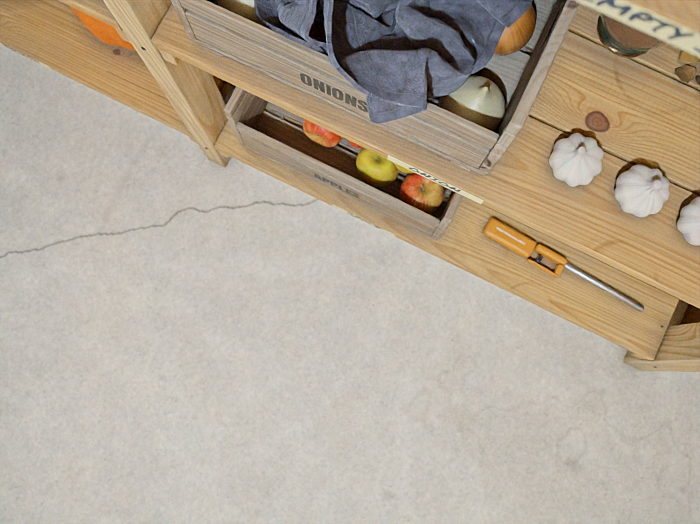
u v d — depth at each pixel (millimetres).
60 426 1180
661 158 746
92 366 1196
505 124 629
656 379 1204
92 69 1143
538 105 754
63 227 1234
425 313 1217
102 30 1063
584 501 1171
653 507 1171
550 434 1188
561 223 733
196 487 1167
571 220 734
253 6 699
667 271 727
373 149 753
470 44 681
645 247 730
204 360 1200
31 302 1212
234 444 1179
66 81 1276
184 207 1242
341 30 664
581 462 1181
